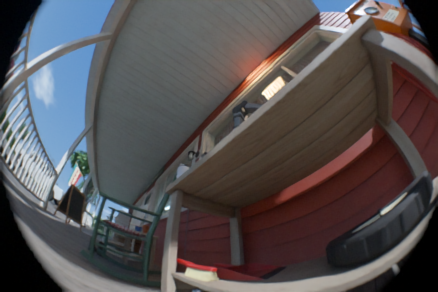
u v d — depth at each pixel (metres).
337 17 0.939
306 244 0.480
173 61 2.020
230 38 1.814
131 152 3.501
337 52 0.257
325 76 0.312
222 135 2.363
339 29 0.869
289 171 0.624
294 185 0.755
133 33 1.587
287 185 0.730
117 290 0.200
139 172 4.204
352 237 0.136
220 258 0.811
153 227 0.816
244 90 2.012
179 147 3.367
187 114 2.736
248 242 0.750
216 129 2.369
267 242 0.654
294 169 0.616
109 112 2.573
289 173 0.637
